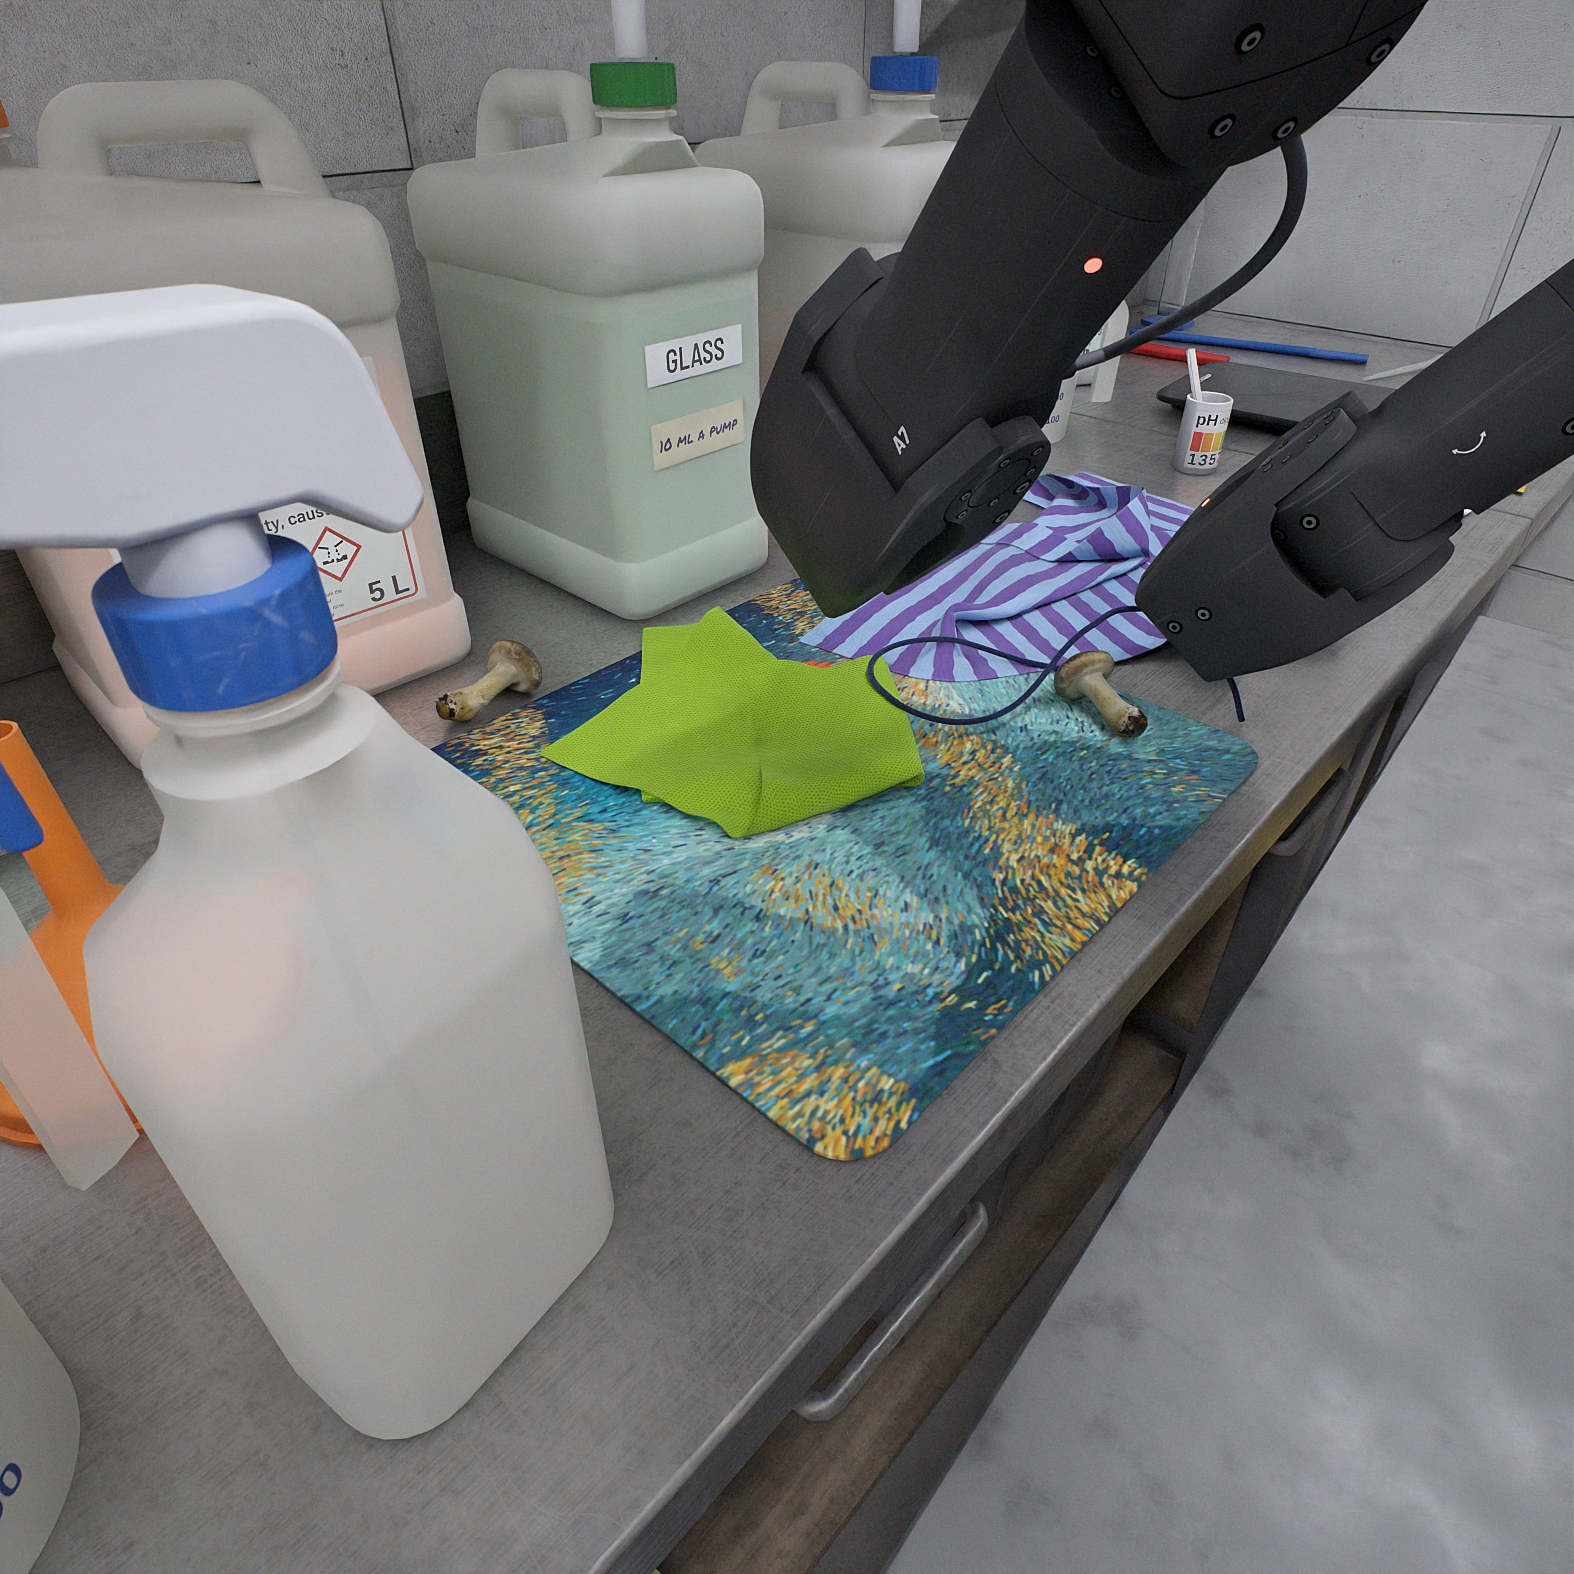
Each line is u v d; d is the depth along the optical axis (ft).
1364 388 3.295
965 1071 1.207
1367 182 3.855
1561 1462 0.954
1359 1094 1.284
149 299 0.504
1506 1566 0.890
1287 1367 1.022
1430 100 3.629
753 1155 1.117
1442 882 1.604
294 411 0.543
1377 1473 0.947
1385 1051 1.338
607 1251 1.029
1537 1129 1.243
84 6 1.670
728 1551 2.752
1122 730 1.726
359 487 0.590
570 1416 0.907
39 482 0.459
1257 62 0.711
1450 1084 1.296
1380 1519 0.918
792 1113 1.150
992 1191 3.210
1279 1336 1.046
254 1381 0.930
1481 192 3.644
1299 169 0.891
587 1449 0.885
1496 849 1.668
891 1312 1.358
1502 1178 1.190
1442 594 2.227
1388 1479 0.943
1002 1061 1.219
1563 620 4.045
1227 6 0.670
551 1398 0.918
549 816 1.584
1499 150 3.563
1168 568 1.625
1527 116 3.476
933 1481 3.462
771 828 1.523
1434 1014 1.389
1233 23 0.678
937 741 1.751
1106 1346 1.038
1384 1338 1.045
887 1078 1.189
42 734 1.784
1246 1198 1.170
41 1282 1.003
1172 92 0.725
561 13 2.239
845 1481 2.885
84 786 1.661
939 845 1.528
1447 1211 1.157
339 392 0.561
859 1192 1.081
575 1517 0.845
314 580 0.587
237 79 1.861
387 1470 0.873
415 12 2.029
